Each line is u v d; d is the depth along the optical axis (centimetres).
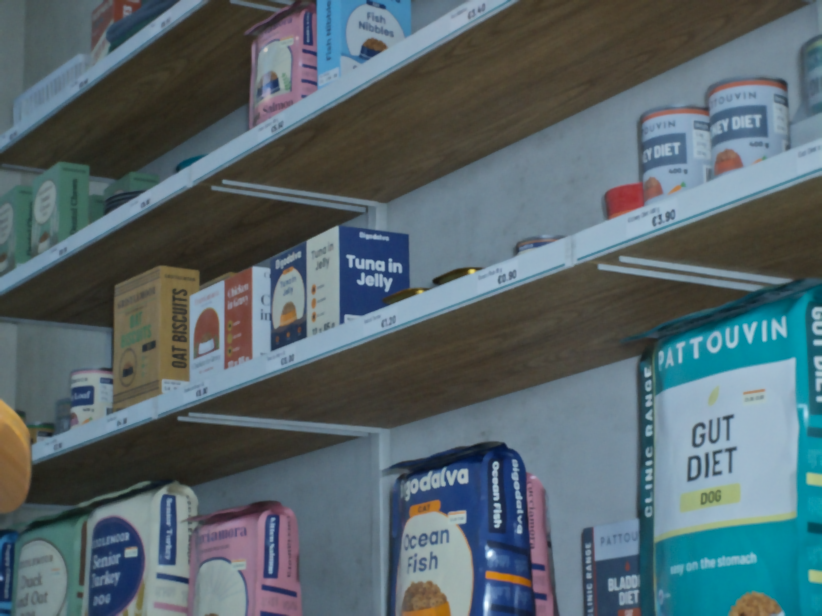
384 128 281.1
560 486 271.3
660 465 196.9
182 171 307.0
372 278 261.7
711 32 246.9
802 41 239.0
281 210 320.3
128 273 358.0
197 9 316.7
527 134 284.7
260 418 299.1
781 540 180.7
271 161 295.1
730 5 238.4
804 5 238.7
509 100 270.3
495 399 286.4
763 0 237.0
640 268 215.5
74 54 446.5
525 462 278.7
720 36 248.3
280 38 296.8
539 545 242.6
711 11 240.1
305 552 328.7
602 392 265.4
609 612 222.3
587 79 262.7
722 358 189.2
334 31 275.8
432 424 299.9
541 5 237.4
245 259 349.7
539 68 258.4
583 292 225.3
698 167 205.0
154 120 371.0
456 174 300.9
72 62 369.8
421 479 233.2
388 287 262.6
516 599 222.9
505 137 285.8
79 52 444.1
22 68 473.0
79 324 396.7
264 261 351.0
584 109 274.5
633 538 220.2
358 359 258.9
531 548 242.2
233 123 366.6
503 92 267.2
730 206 190.2
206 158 300.3
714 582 185.0
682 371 194.4
